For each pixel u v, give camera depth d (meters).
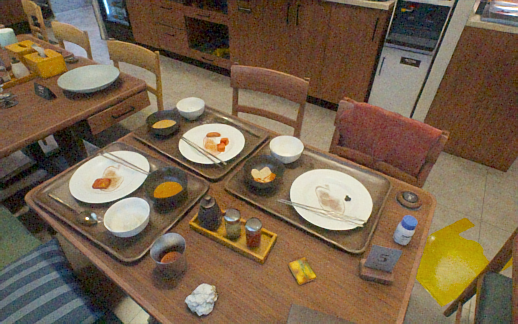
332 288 0.659
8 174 1.933
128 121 1.658
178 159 0.964
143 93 1.422
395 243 0.748
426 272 1.461
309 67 2.489
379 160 1.197
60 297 0.825
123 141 1.066
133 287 0.658
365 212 0.796
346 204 0.834
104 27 3.908
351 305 0.631
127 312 1.316
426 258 1.521
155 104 2.702
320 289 0.657
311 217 0.782
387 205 0.843
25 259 0.915
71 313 0.803
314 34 2.317
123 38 3.793
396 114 1.087
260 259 0.692
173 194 0.843
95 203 0.839
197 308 0.601
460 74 1.882
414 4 1.915
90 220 0.791
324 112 2.611
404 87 2.171
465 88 1.905
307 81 1.315
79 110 1.227
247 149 1.027
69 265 0.944
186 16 3.002
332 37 2.248
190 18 3.052
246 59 2.825
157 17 3.222
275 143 0.994
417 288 1.406
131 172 0.929
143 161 0.950
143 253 0.702
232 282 0.668
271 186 0.846
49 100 1.289
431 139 1.018
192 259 0.711
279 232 0.771
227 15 2.689
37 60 1.413
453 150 2.147
